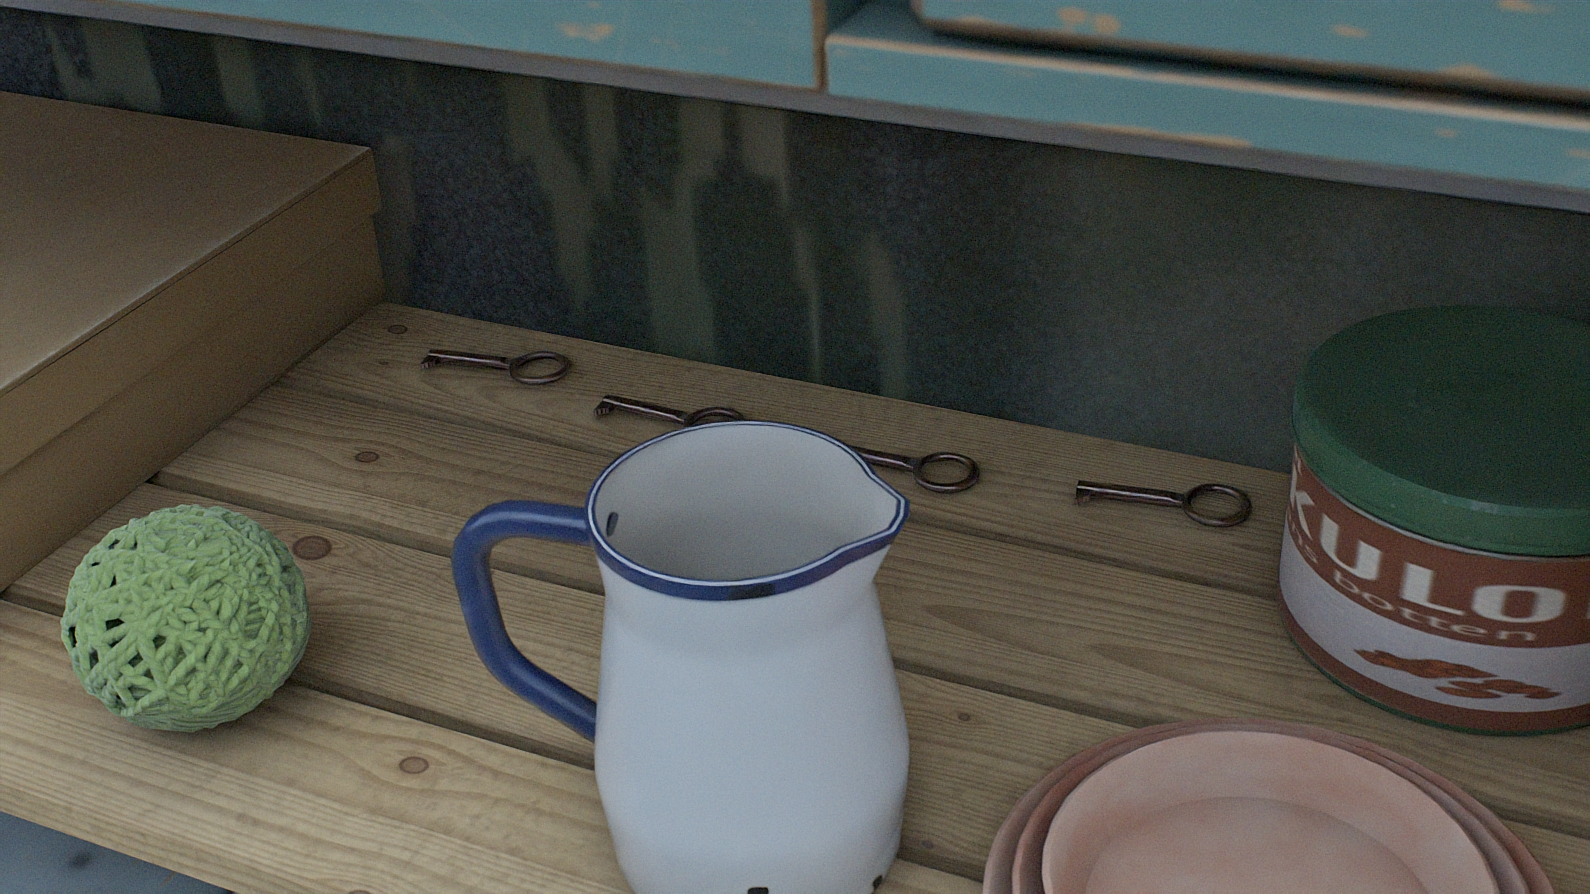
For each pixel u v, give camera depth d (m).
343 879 0.548
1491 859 0.502
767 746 0.481
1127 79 0.311
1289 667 0.610
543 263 0.869
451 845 0.558
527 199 0.853
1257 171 0.697
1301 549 0.600
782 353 0.837
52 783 0.589
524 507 0.503
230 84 0.892
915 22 0.335
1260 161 0.674
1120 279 0.745
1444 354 0.607
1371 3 0.287
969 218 0.760
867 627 0.491
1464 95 0.295
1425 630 0.564
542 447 0.747
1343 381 0.595
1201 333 0.743
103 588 0.570
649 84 0.768
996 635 0.631
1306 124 0.302
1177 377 0.759
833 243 0.794
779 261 0.811
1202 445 0.771
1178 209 0.719
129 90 0.923
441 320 0.843
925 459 0.718
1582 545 0.532
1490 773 0.564
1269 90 0.302
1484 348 0.609
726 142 0.790
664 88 0.766
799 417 0.758
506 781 0.580
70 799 0.583
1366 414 0.578
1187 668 0.612
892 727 0.510
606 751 0.510
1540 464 0.550
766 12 0.333
